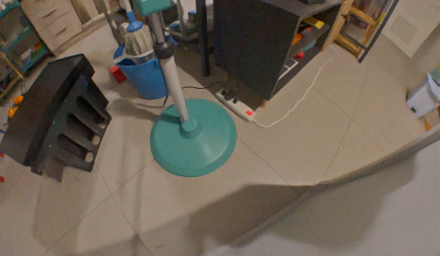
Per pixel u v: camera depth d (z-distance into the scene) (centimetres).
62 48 127.0
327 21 68.4
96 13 127.9
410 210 8.6
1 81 93.9
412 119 72.1
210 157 63.3
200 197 59.2
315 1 38.6
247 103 80.1
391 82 92.5
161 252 48.7
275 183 60.6
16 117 38.9
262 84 61.8
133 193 60.0
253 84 66.0
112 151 69.4
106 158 67.6
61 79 46.0
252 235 49.0
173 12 117.9
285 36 39.9
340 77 90.8
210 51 77.2
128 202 58.1
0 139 75.4
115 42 120.4
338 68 95.7
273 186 60.1
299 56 77.3
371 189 21.8
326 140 68.5
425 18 70.9
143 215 55.7
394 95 84.4
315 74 91.3
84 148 63.8
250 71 62.1
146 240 50.8
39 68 122.9
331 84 87.1
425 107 61.1
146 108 80.8
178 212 56.5
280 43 42.9
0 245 33.0
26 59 107.5
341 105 78.8
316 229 25.4
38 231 45.7
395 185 15.3
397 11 106.4
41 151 37.2
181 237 51.8
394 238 7.9
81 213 54.3
